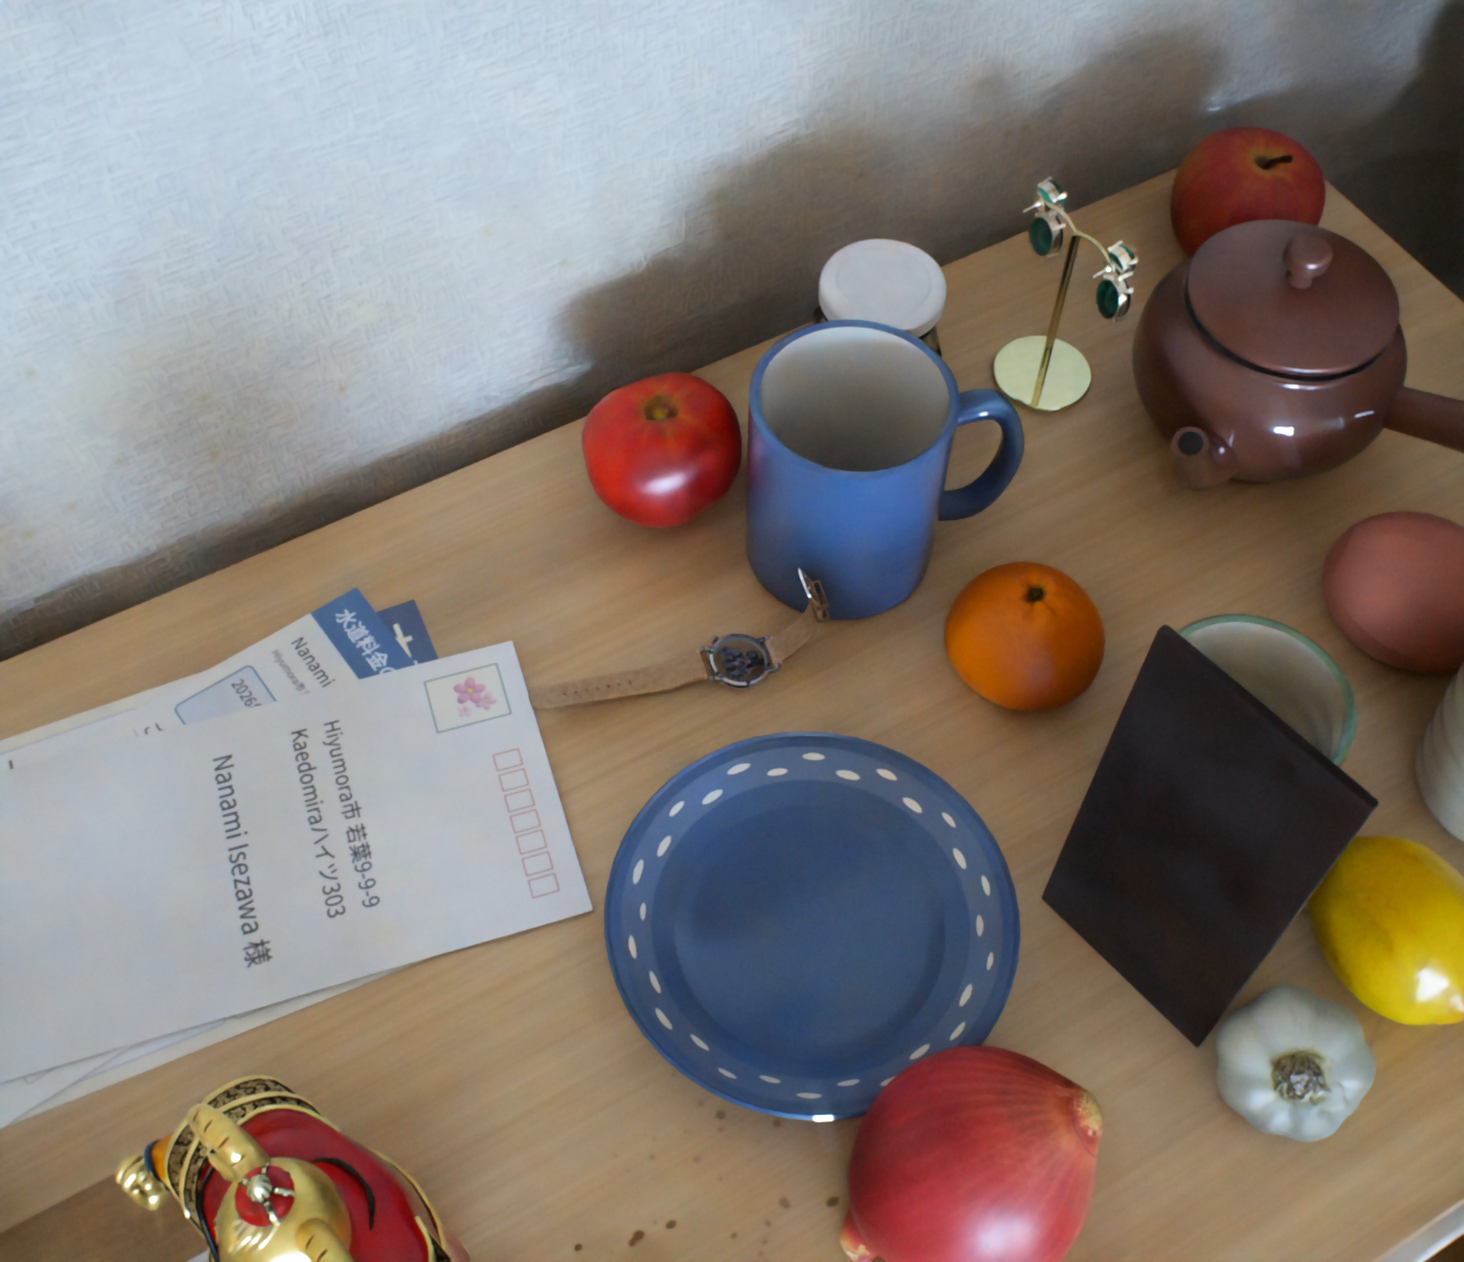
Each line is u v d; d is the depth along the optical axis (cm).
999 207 81.8
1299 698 58.6
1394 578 62.2
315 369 66.2
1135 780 51.3
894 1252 49.7
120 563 68.5
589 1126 55.6
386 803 61.9
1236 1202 54.5
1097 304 69.3
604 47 61.7
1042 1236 48.3
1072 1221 48.8
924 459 59.9
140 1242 52.9
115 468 64.6
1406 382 74.8
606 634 66.6
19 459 61.8
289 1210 40.9
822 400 66.8
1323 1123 53.8
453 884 60.1
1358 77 89.9
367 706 64.3
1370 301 66.0
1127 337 76.1
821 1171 54.9
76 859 60.5
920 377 63.9
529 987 58.3
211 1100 47.6
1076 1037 57.6
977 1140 48.2
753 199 72.1
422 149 60.9
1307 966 59.1
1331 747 56.2
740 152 69.5
